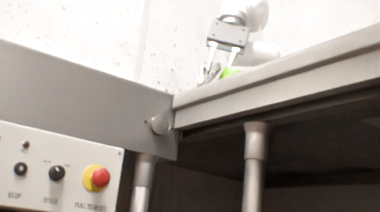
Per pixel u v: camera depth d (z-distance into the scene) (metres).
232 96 0.974
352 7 1.812
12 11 1.553
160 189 1.751
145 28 1.834
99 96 1.044
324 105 0.826
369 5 1.749
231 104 0.970
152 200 1.724
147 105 1.110
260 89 0.906
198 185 1.851
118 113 1.063
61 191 0.958
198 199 1.840
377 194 1.529
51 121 0.973
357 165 1.392
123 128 1.064
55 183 0.953
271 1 2.227
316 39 1.923
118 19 1.775
